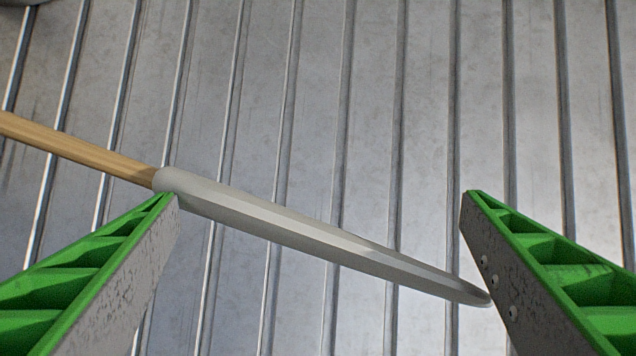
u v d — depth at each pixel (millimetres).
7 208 402
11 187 406
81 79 429
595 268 95
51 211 402
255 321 384
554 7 467
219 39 440
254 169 412
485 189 411
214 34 441
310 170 413
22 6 445
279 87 430
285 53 438
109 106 424
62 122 428
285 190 421
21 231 397
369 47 441
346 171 413
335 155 418
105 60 434
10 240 396
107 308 92
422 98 430
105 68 432
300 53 438
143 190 407
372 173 413
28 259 393
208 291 400
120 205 404
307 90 430
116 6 447
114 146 426
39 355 72
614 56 448
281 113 425
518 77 436
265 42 440
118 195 406
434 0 453
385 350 391
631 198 411
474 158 418
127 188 407
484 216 121
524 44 444
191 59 435
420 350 380
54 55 434
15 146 414
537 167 417
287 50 439
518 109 429
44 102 424
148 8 447
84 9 451
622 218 420
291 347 379
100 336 89
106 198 417
